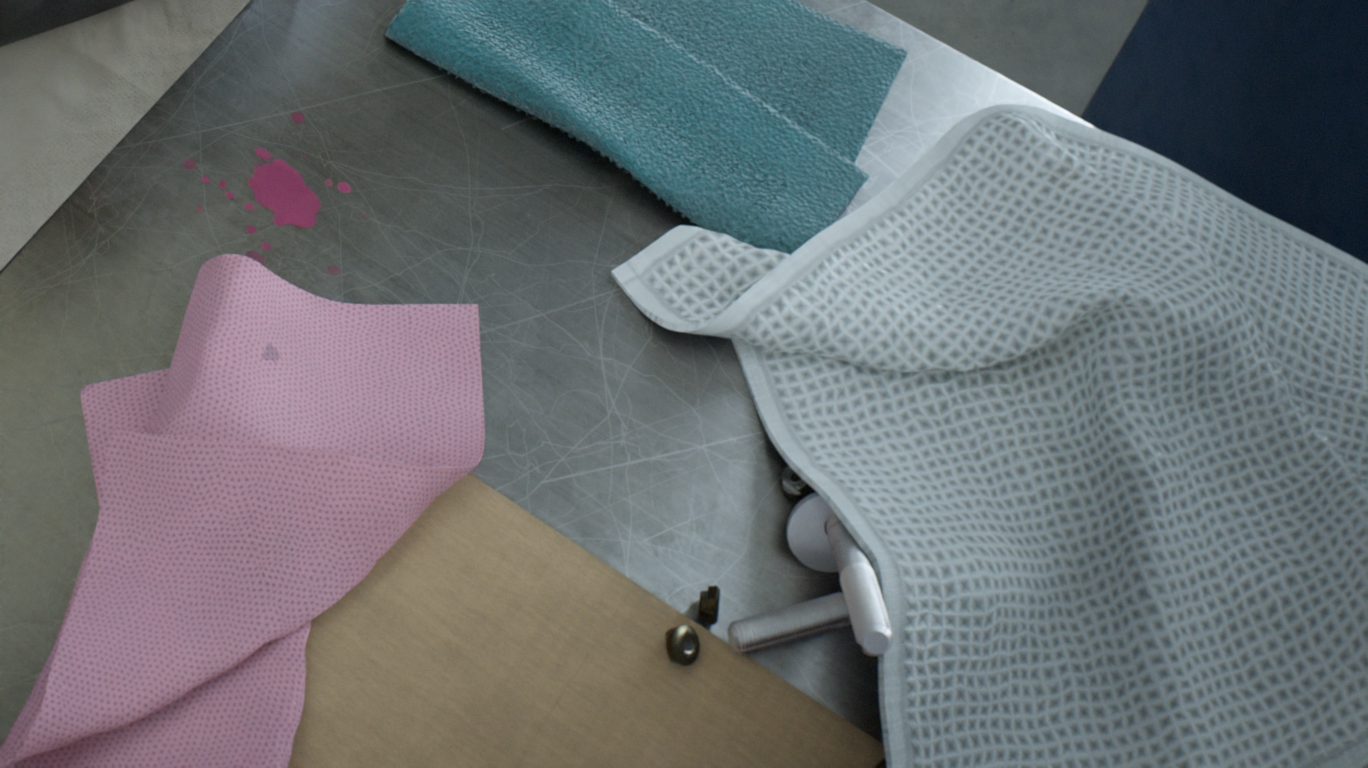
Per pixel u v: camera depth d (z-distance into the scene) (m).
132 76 0.732
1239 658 0.580
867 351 0.648
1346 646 0.561
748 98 0.721
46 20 0.728
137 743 0.569
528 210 0.700
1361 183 1.112
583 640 0.594
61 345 0.661
